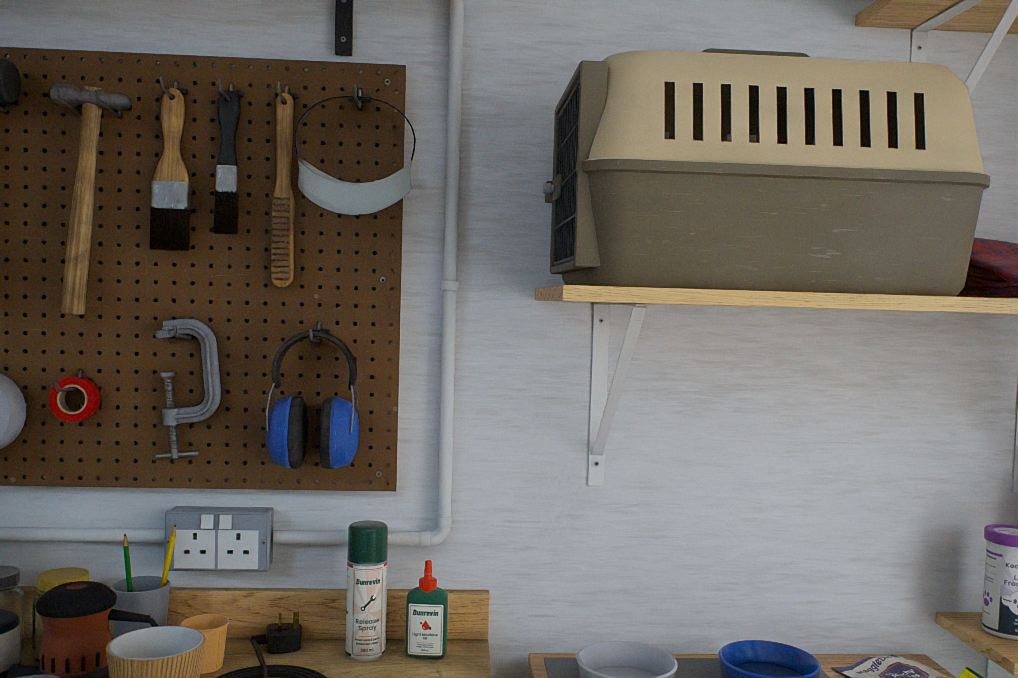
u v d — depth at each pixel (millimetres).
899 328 1381
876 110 1032
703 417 1369
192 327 1263
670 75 1020
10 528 1294
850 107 1031
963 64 1368
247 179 1283
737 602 1386
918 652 1409
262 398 1300
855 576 1396
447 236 1309
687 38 1339
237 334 1293
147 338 1285
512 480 1355
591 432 1356
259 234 1288
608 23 1331
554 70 1329
